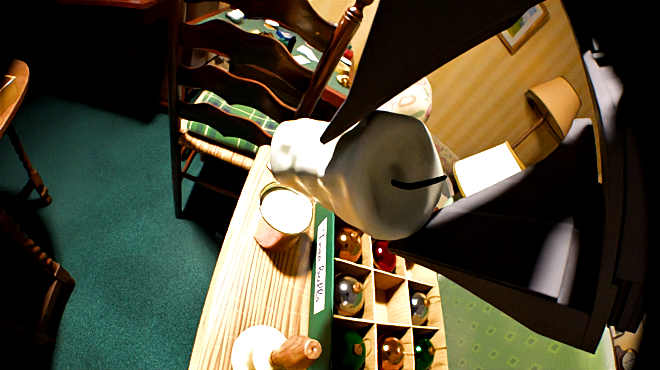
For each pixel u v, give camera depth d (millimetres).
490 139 1499
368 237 368
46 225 621
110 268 747
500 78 1102
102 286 700
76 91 932
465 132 1521
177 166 756
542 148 1375
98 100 1006
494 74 1099
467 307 394
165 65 943
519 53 910
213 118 569
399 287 370
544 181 56
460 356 373
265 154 426
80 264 674
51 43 657
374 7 992
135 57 873
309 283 347
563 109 788
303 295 334
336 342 267
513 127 1346
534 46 819
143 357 680
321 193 105
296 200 342
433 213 90
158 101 1114
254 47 399
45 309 439
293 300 323
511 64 993
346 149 77
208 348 245
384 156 77
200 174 1156
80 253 690
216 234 1057
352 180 70
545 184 55
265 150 431
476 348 340
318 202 132
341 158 77
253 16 341
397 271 386
